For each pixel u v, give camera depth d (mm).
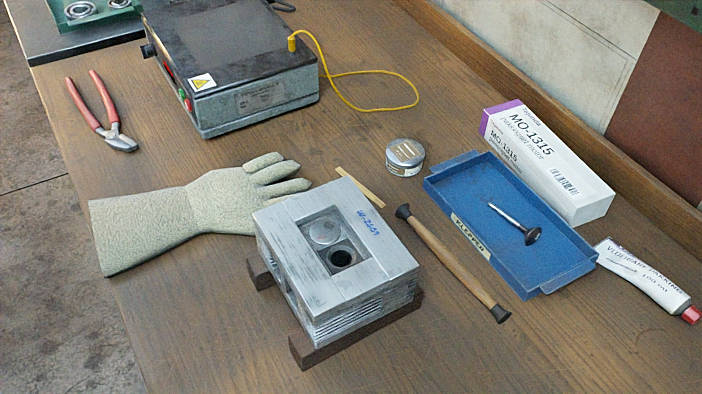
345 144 1001
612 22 879
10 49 2700
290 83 1000
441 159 980
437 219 893
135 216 855
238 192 884
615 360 744
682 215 842
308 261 693
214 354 741
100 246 820
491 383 721
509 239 866
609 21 883
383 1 1311
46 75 1114
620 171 911
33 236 1994
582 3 914
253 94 975
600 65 927
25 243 1974
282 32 1041
